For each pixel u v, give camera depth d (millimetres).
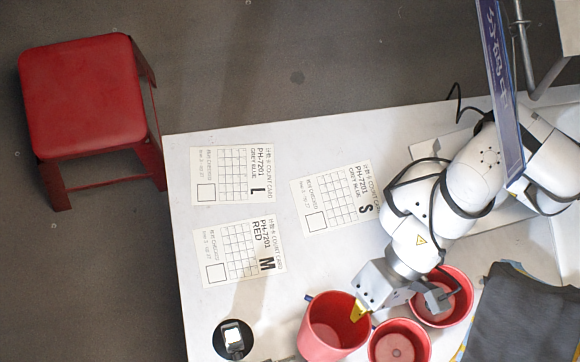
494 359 2441
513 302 2460
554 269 2511
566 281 2493
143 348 3369
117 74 3019
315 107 3485
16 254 3406
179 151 2540
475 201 2048
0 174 3442
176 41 3511
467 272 2508
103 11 3522
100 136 2994
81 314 3382
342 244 2513
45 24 3514
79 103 3006
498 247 2517
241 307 2490
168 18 3521
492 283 2461
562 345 2449
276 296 2495
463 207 2068
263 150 2541
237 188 2528
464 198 2048
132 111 3005
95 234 3418
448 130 2555
